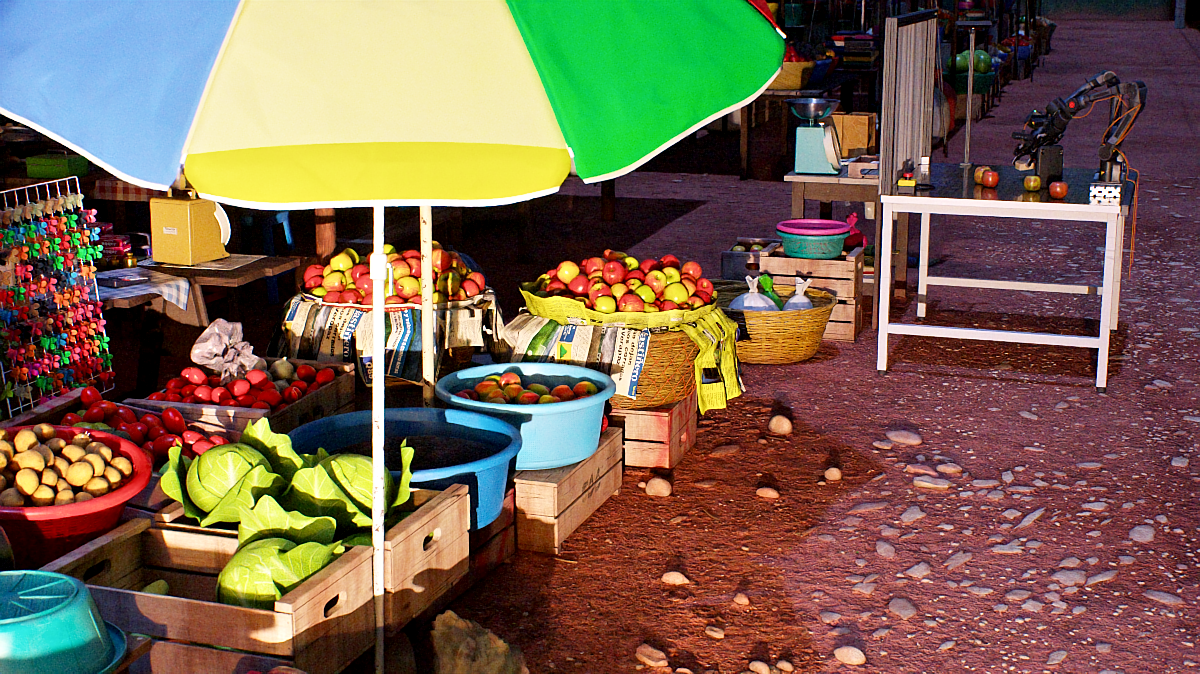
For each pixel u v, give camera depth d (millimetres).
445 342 5667
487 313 6145
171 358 7462
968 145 8002
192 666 3592
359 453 4579
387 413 4949
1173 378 7144
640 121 3106
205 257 5789
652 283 5724
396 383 5800
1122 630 4473
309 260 7427
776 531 5238
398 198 2946
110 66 3050
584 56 3089
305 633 3546
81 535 3908
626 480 5749
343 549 3796
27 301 4935
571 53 3074
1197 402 6747
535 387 5294
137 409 4825
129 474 4096
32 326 4796
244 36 2974
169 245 5756
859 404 6726
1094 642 4396
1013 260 9886
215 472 4004
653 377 5722
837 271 7722
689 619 4546
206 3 3033
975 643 4383
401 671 3994
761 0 3504
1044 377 7166
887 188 7008
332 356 5675
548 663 4261
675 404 5860
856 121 8587
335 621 3671
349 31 3006
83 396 4762
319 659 3614
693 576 4859
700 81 3230
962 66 18280
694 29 3273
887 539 5166
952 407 6672
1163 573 4891
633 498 5549
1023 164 7368
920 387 6983
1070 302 8684
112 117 3002
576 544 5119
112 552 3906
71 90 3064
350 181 2934
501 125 2971
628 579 4832
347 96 2963
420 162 2946
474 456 4594
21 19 3176
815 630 4475
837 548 5092
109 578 3902
